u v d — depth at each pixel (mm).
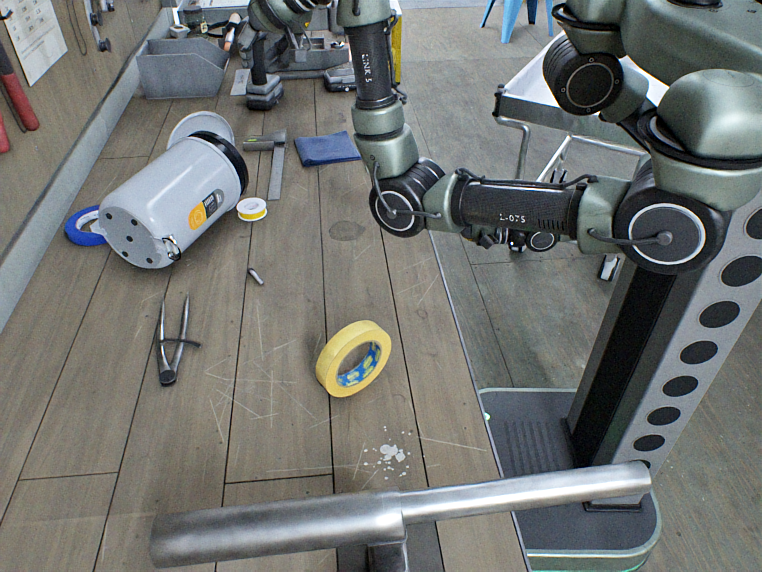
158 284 1020
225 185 1085
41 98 1094
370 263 1061
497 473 732
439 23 5019
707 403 1880
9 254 1009
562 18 933
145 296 996
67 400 825
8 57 934
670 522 1573
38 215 1121
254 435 778
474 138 3336
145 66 1583
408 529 677
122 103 1642
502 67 4200
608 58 937
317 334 923
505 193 776
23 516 690
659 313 1003
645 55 739
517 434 1497
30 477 731
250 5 758
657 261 663
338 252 1088
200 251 1093
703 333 950
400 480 726
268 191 1256
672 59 693
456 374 858
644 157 1800
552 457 1445
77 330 934
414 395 829
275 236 1128
